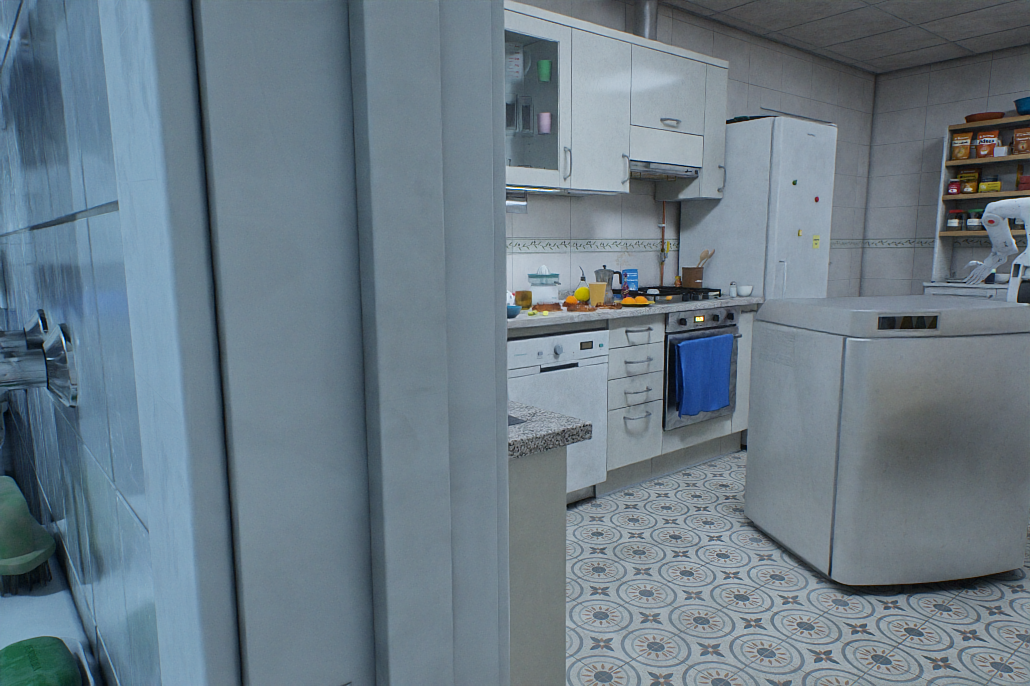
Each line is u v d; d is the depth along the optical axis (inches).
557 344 112.73
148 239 8.42
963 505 91.68
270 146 8.02
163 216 7.72
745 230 151.01
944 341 87.43
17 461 47.67
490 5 9.73
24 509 25.62
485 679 11.11
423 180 8.82
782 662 77.39
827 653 79.10
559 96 120.38
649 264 160.38
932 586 94.52
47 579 26.13
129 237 9.27
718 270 157.33
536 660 44.02
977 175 197.12
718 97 148.73
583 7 138.55
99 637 20.16
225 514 8.41
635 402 127.66
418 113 8.66
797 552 101.02
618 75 128.84
